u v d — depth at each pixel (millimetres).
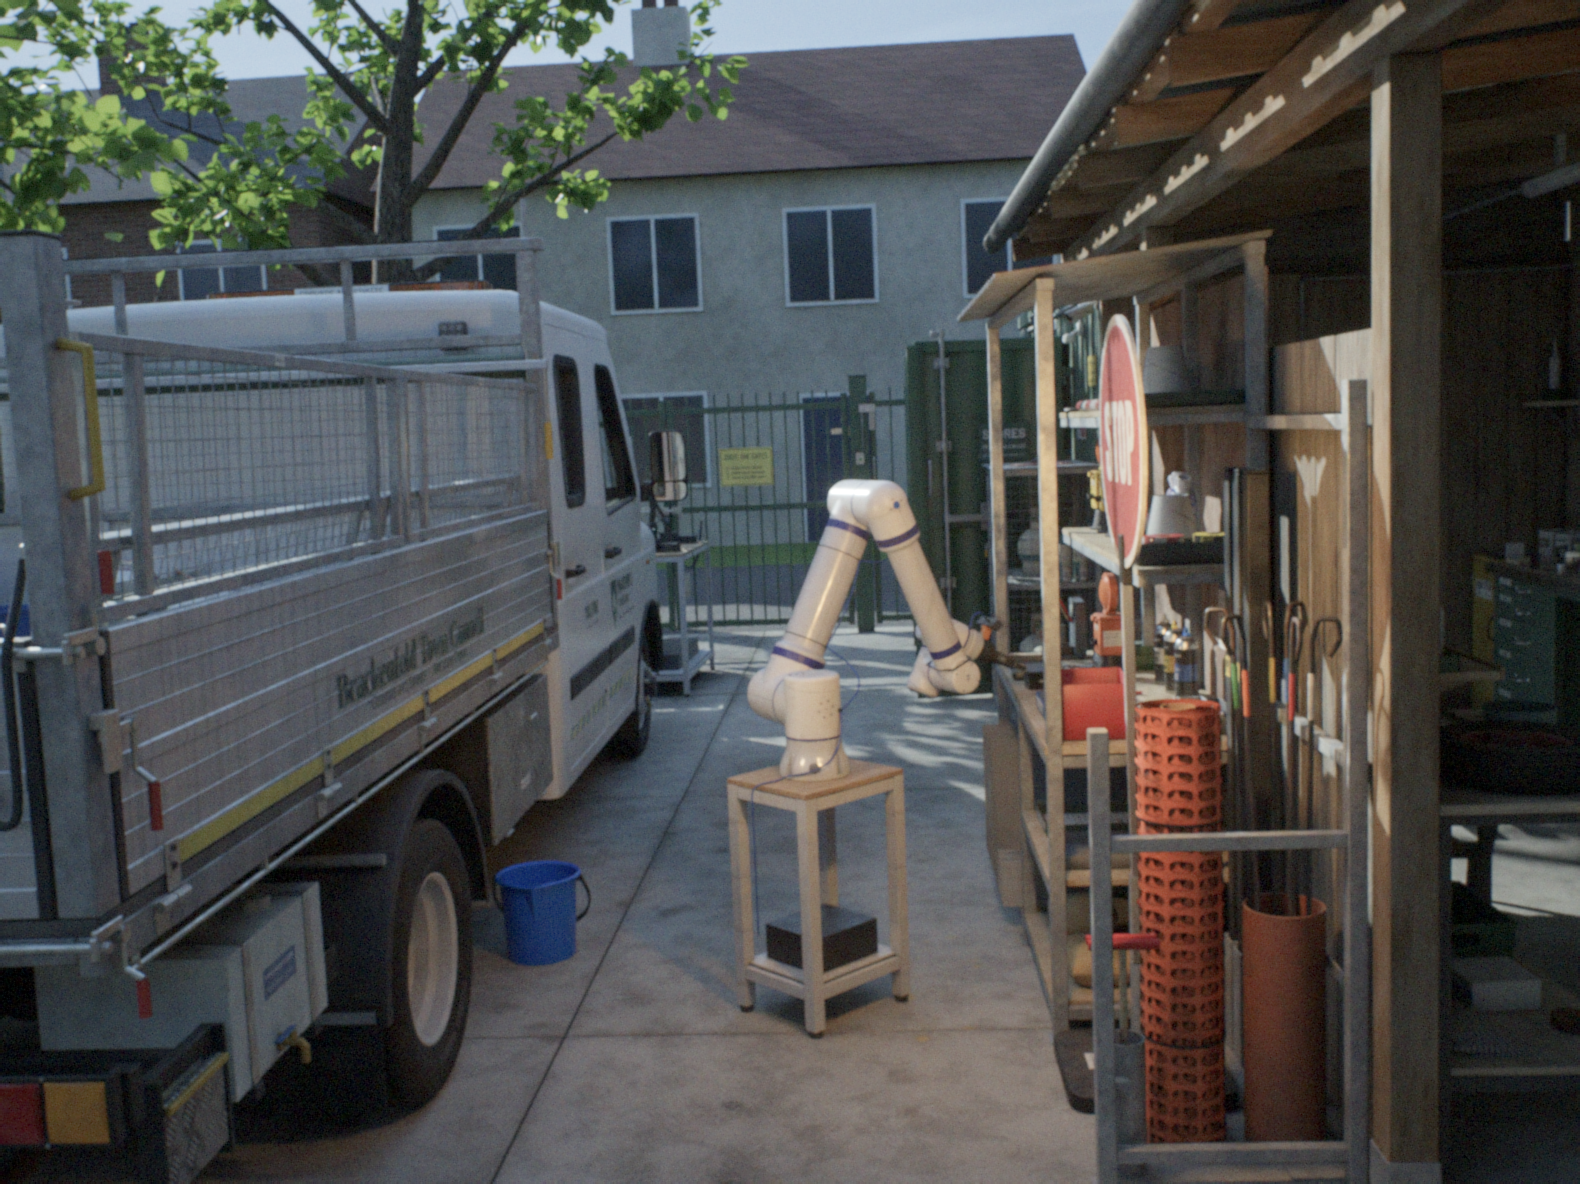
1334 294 7546
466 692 4072
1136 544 3425
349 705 3172
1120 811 4590
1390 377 2877
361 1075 3360
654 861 5819
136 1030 2736
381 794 3645
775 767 4326
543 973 4655
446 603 3912
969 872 5507
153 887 2292
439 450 5406
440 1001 3946
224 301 5419
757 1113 3643
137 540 2337
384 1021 3359
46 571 2076
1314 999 3262
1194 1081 3334
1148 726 3291
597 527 6312
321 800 2958
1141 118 4414
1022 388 8799
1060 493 8866
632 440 11948
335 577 3098
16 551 5334
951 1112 3605
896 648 11027
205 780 2484
